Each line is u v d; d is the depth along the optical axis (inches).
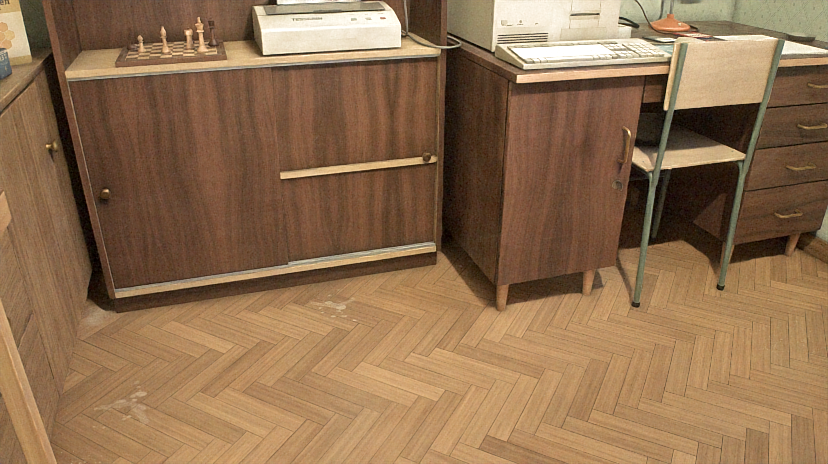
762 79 68.70
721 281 79.90
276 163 72.55
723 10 96.55
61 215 62.45
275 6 70.81
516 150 64.96
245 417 59.53
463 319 74.46
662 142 68.09
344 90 71.99
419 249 82.89
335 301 77.82
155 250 72.45
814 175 80.27
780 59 69.09
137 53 66.52
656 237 93.75
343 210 78.31
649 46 67.27
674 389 63.23
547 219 69.89
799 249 90.42
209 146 69.38
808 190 81.09
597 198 70.81
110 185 67.83
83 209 73.30
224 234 74.23
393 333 71.90
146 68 63.65
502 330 72.49
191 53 66.25
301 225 77.43
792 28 87.40
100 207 68.47
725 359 67.53
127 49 68.60
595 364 66.90
